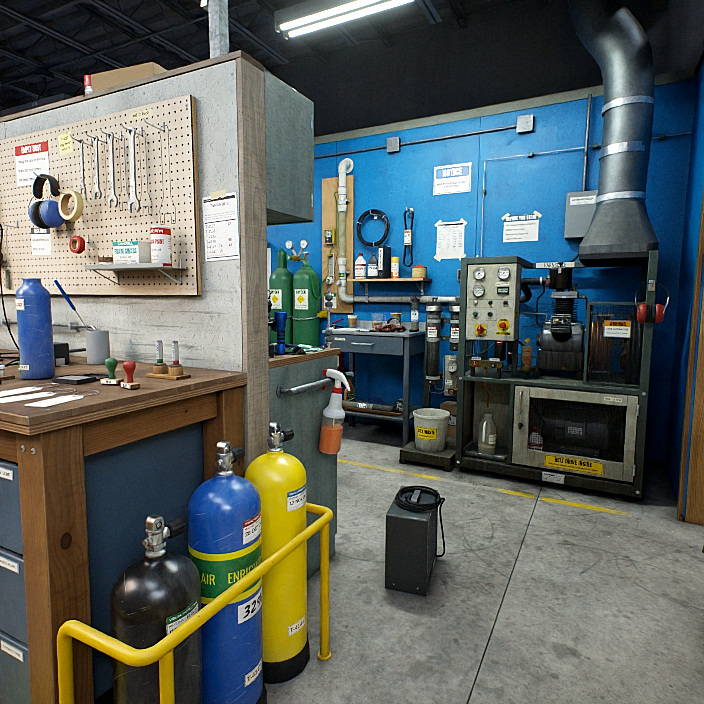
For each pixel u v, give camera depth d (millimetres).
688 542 2257
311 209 1802
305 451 1856
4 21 3934
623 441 2666
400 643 1582
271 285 4293
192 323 1615
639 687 1422
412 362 4018
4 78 4830
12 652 1141
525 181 3490
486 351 3589
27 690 1127
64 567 1052
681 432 2635
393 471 3121
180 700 1043
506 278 2865
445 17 3387
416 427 3257
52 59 4455
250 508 1213
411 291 3966
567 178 3364
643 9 3232
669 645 1593
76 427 1056
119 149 1661
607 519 2476
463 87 3796
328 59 4321
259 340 1569
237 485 1230
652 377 3239
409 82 3974
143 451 1326
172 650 952
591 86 3400
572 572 1997
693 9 3102
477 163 3632
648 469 3203
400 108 4038
